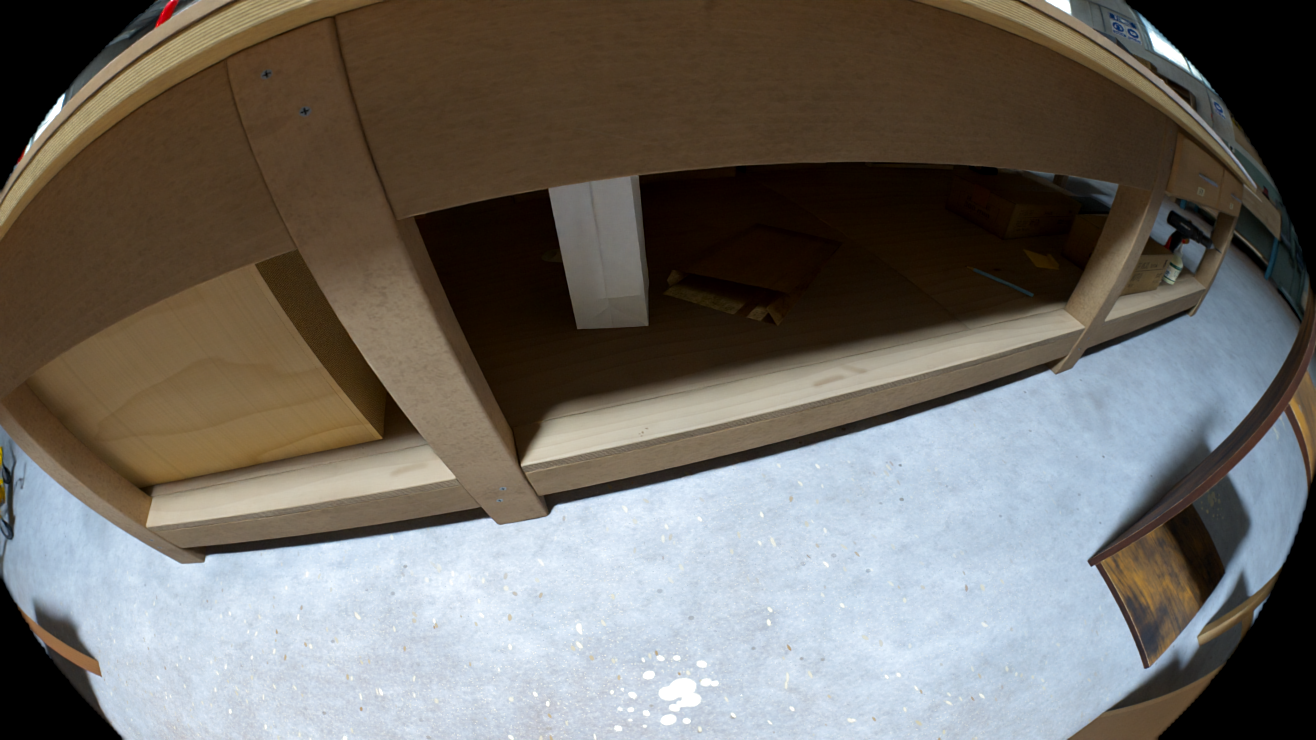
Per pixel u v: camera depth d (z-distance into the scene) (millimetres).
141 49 70
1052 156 342
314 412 508
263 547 597
